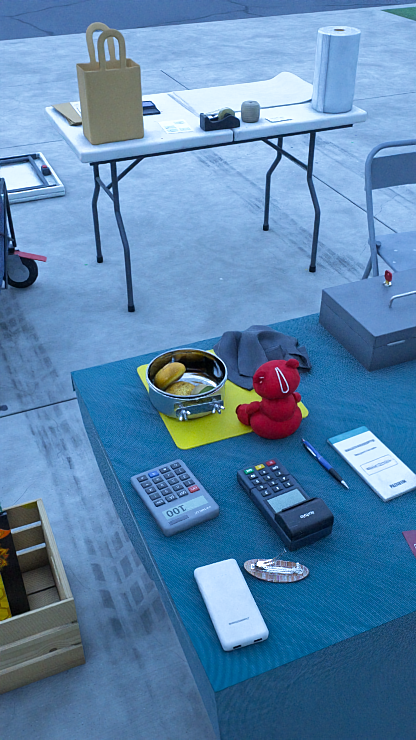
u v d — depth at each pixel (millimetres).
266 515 1164
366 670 1087
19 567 1825
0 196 2837
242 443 1325
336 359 1538
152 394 1376
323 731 1166
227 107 2771
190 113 2946
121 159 2695
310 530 1110
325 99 2911
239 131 2778
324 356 1547
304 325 1647
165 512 1165
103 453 1374
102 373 1501
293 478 1216
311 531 1113
